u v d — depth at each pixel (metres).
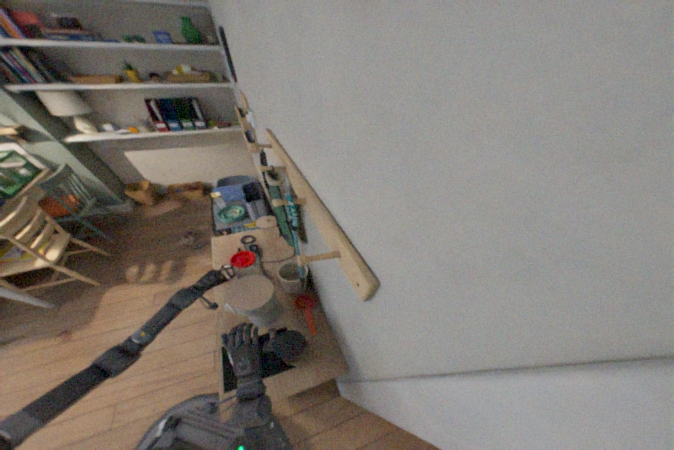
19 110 1.654
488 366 0.159
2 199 1.567
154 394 1.293
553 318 0.109
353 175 0.268
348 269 0.350
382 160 0.202
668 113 0.064
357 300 0.419
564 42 0.078
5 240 2.179
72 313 1.644
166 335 1.547
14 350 1.443
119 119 2.141
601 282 0.088
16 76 1.596
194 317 1.652
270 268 1.104
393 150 0.183
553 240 0.099
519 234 0.112
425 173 0.158
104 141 2.221
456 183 0.137
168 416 1.057
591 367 0.092
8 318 1.600
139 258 2.064
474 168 0.123
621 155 0.074
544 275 0.107
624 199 0.076
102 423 1.190
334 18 0.203
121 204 2.516
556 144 0.088
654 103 0.065
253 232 1.303
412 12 0.128
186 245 2.210
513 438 0.136
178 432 1.015
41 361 1.401
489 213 0.123
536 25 0.083
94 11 1.594
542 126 0.090
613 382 0.082
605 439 0.090
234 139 2.644
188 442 0.992
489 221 0.124
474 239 0.137
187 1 1.519
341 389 1.147
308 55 0.281
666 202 0.068
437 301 0.191
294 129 0.460
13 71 1.585
